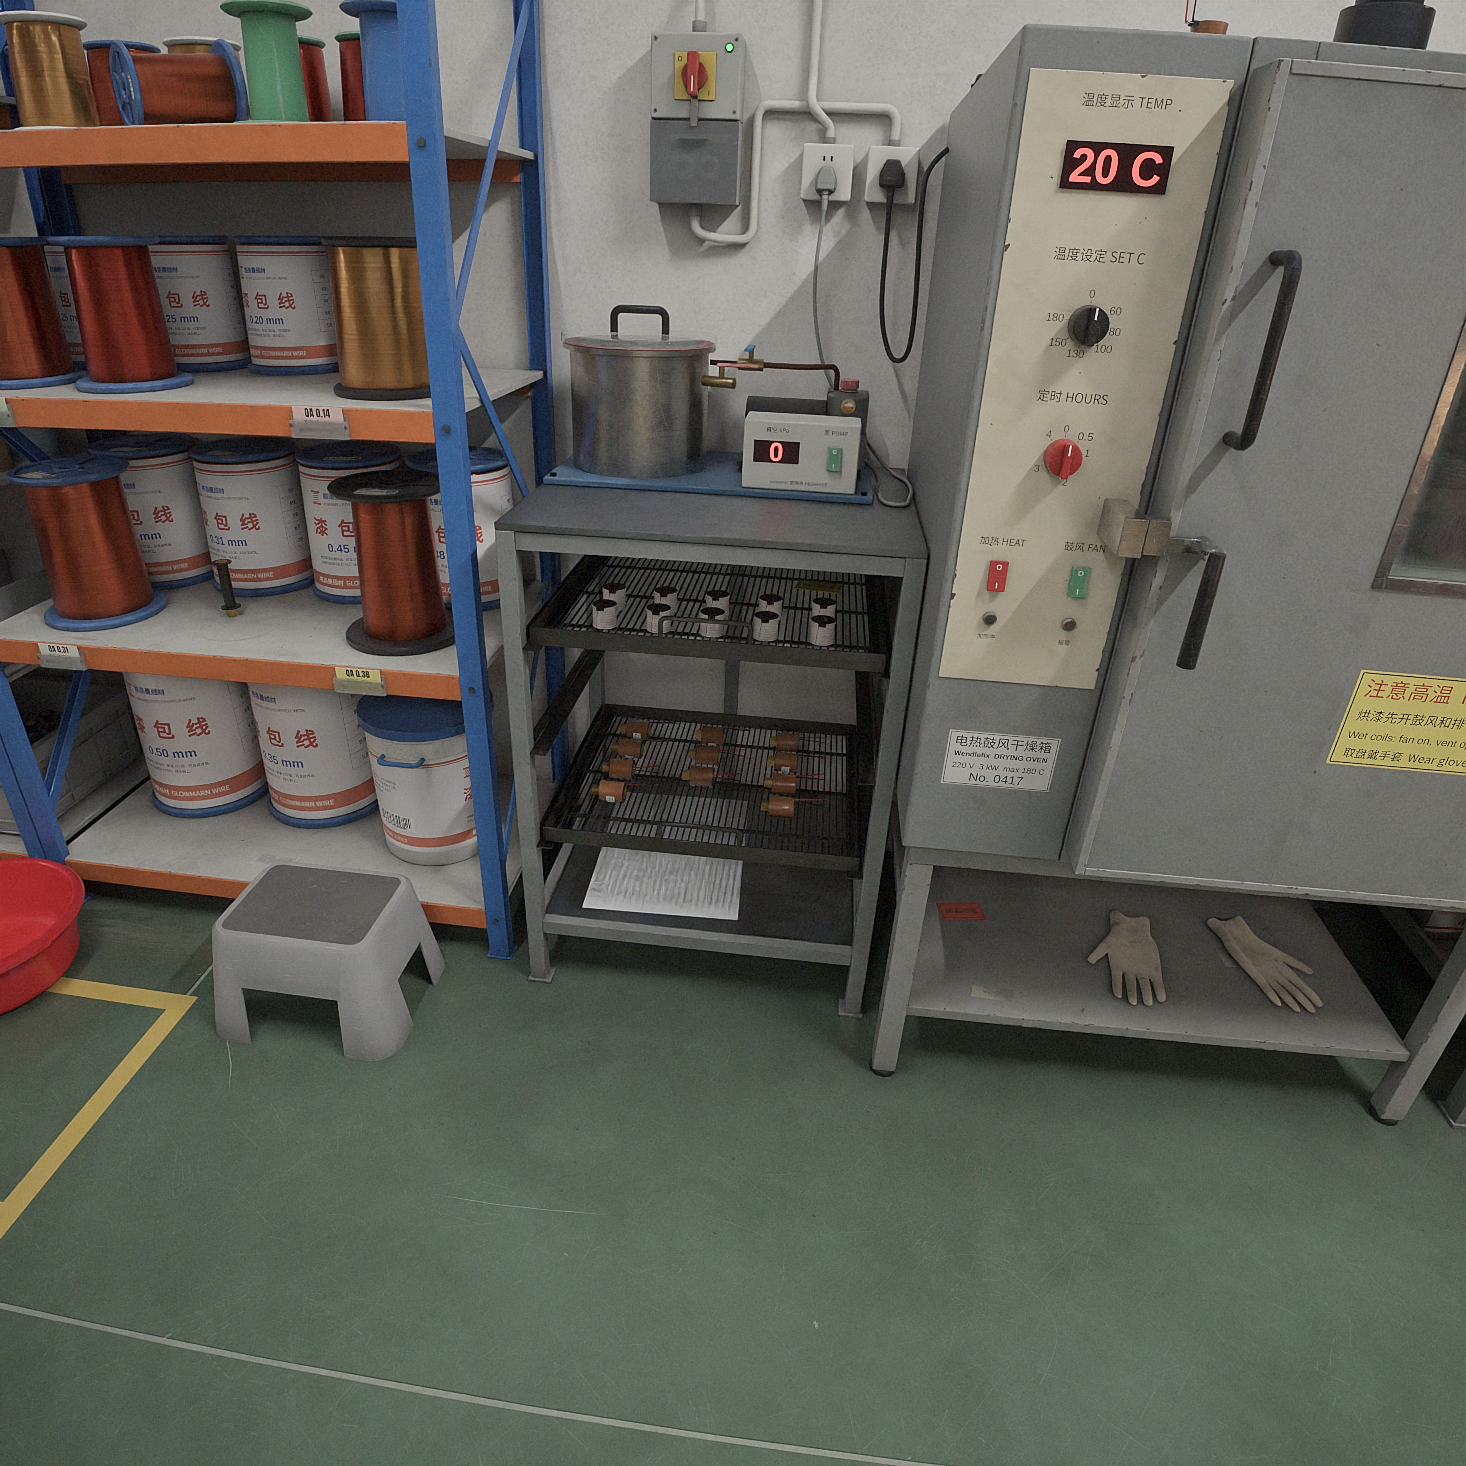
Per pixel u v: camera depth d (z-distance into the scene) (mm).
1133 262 968
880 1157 1463
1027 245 974
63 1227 1292
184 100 1324
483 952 1852
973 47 1457
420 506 1561
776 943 1688
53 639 1629
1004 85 971
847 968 1848
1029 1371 1175
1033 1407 1136
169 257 1570
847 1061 1636
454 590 1474
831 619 1491
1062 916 1762
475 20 1519
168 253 1567
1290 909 1798
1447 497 1057
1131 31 875
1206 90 887
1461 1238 1342
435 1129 1479
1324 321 915
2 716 1709
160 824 1992
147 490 1781
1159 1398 1145
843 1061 1636
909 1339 1210
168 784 1988
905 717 1454
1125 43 879
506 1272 1274
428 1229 1326
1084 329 986
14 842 1911
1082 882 1859
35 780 1779
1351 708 1104
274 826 2003
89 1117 1460
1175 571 1055
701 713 2053
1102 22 1418
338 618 1755
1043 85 904
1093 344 983
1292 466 985
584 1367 1166
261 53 1240
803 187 1552
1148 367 1015
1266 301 914
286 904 1621
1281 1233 1353
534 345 1755
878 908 2019
